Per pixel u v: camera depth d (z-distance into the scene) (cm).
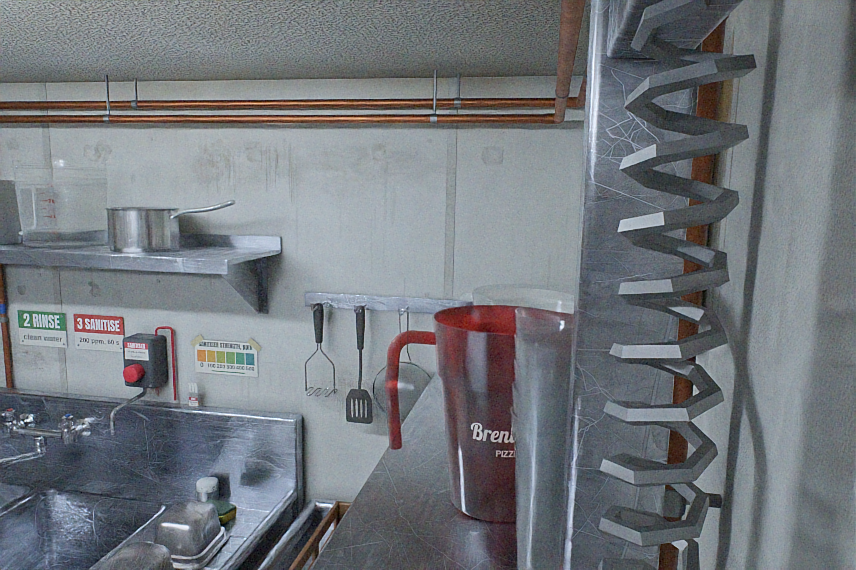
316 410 179.4
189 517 151.7
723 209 15.0
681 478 16.1
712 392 16.3
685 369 17.7
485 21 106.1
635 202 24.2
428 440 82.3
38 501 182.9
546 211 158.9
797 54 28.8
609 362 25.3
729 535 35.3
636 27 19.0
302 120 156.4
